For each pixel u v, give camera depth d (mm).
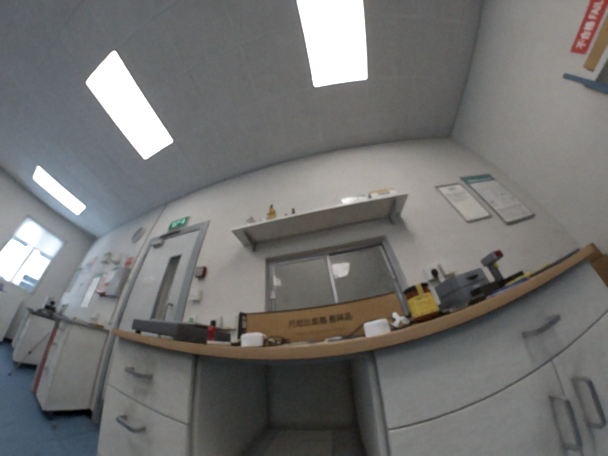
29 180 1284
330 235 1133
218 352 306
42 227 1731
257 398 526
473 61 757
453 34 642
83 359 749
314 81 1235
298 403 564
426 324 235
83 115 1015
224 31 823
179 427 226
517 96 548
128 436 202
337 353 257
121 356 368
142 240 1907
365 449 280
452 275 713
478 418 116
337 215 1052
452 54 795
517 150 752
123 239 2193
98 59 670
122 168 1725
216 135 1639
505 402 106
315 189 1489
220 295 1067
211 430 267
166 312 1031
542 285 172
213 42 883
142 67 892
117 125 1261
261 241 1249
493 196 865
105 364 856
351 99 1375
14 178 1105
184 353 348
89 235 2816
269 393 617
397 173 1348
